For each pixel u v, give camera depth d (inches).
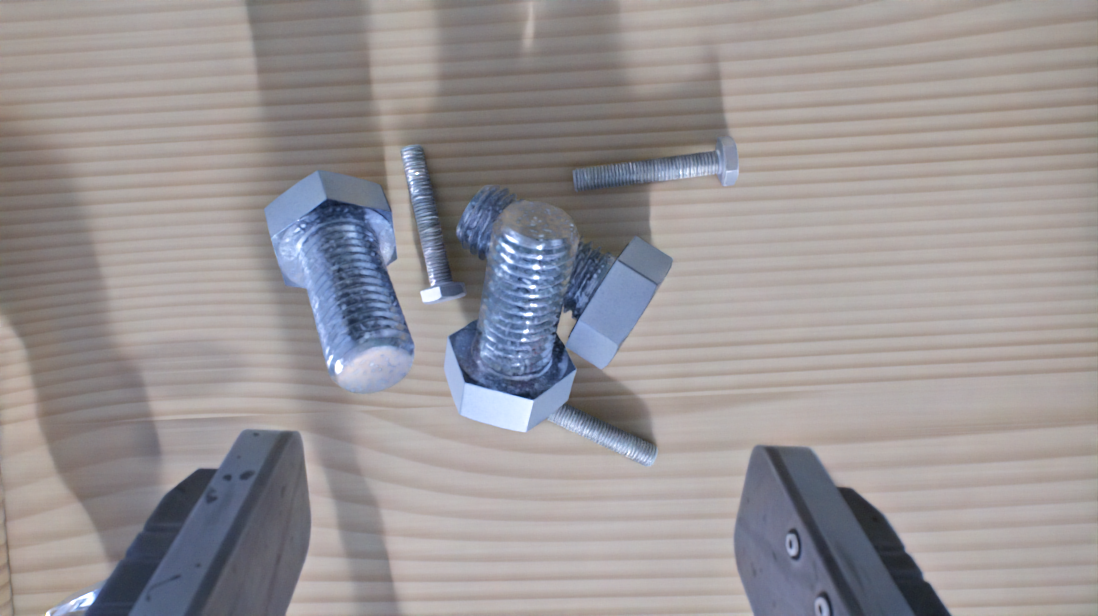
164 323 7.51
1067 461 7.28
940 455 7.32
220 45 7.33
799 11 7.13
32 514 7.67
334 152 7.35
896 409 7.31
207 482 3.46
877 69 7.13
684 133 7.23
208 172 7.41
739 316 7.31
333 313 5.80
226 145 7.38
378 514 7.54
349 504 7.55
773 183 7.23
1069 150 7.12
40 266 7.52
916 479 7.34
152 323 7.51
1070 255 7.17
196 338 7.51
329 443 7.52
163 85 7.37
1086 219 7.15
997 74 7.10
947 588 7.39
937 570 7.39
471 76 7.27
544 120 7.27
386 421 7.49
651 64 7.20
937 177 7.17
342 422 7.50
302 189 6.40
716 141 7.22
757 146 7.21
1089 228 7.15
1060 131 7.11
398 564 7.57
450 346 6.64
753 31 7.15
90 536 7.66
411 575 7.57
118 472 7.61
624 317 6.20
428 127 7.31
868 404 7.32
